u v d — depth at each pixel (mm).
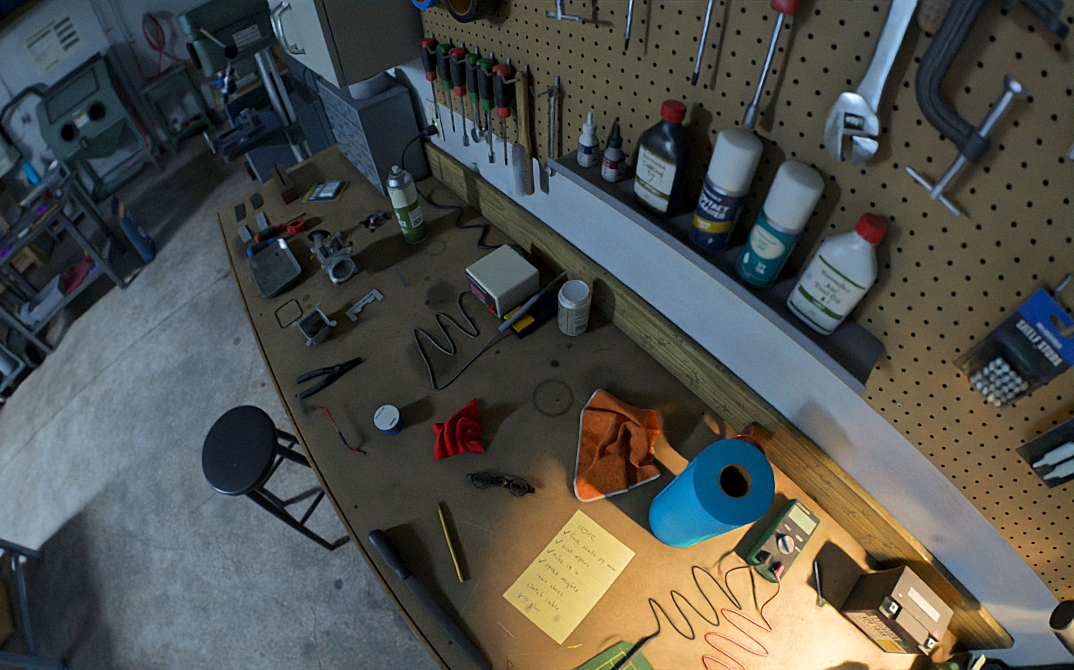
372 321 940
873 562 591
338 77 765
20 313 1871
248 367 1897
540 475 737
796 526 624
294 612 1254
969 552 415
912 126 270
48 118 2011
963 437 359
